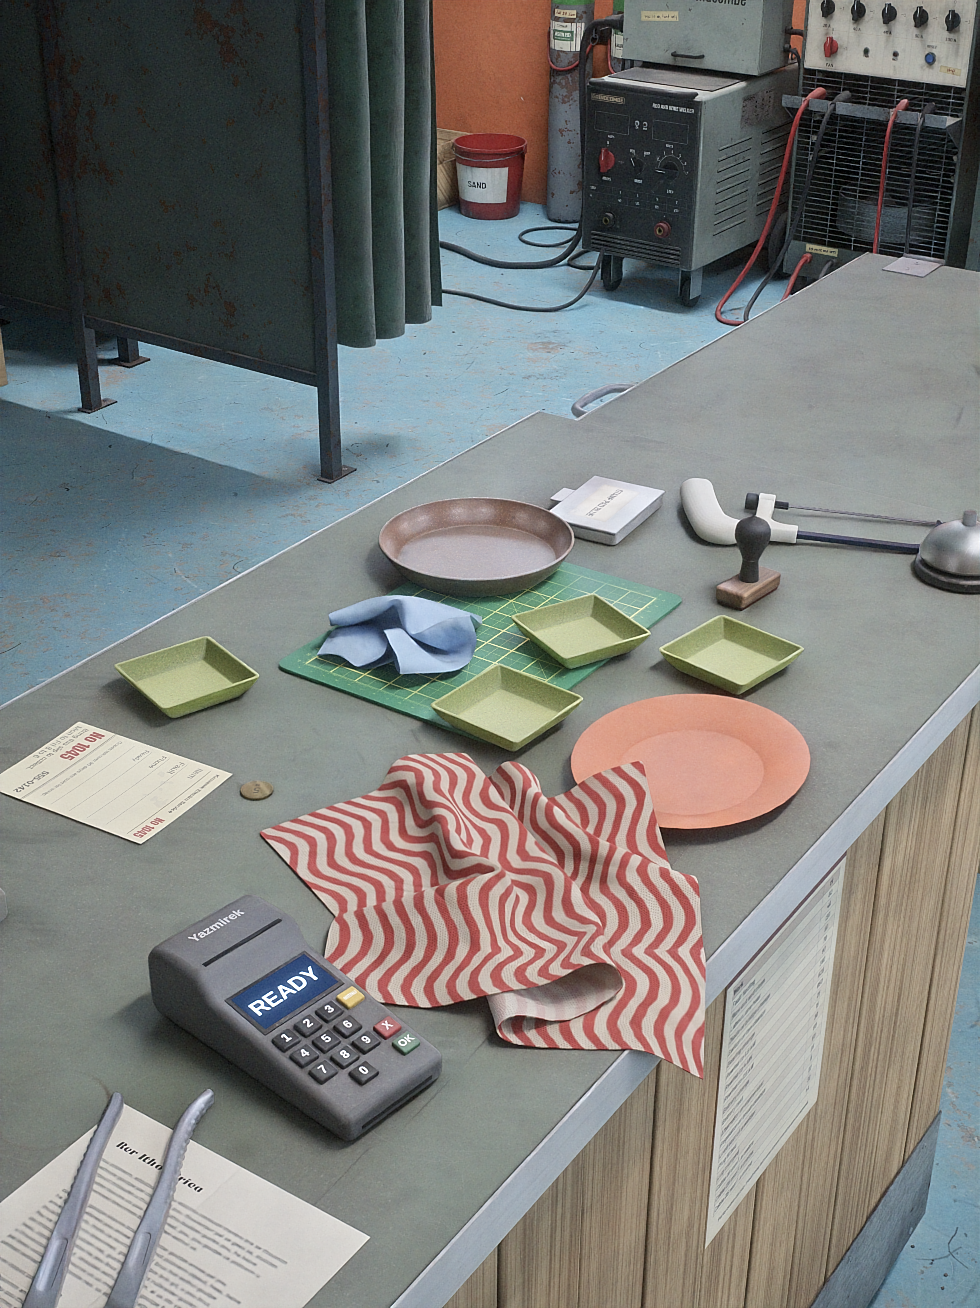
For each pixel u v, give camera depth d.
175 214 4.181
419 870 1.246
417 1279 0.936
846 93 5.051
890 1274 2.164
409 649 1.463
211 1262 0.945
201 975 1.065
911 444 1.956
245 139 3.974
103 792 1.332
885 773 1.367
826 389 2.101
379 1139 1.024
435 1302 0.959
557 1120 1.039
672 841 1.282
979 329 2.290
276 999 1.070
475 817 1.292
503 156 6.051
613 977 1.130
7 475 4.240
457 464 1.876
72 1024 1.108
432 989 1.134
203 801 1.324
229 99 3.955
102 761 1.369
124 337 4.426
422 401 4.674
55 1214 0.973
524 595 1.608
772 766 1.357
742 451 1.937
